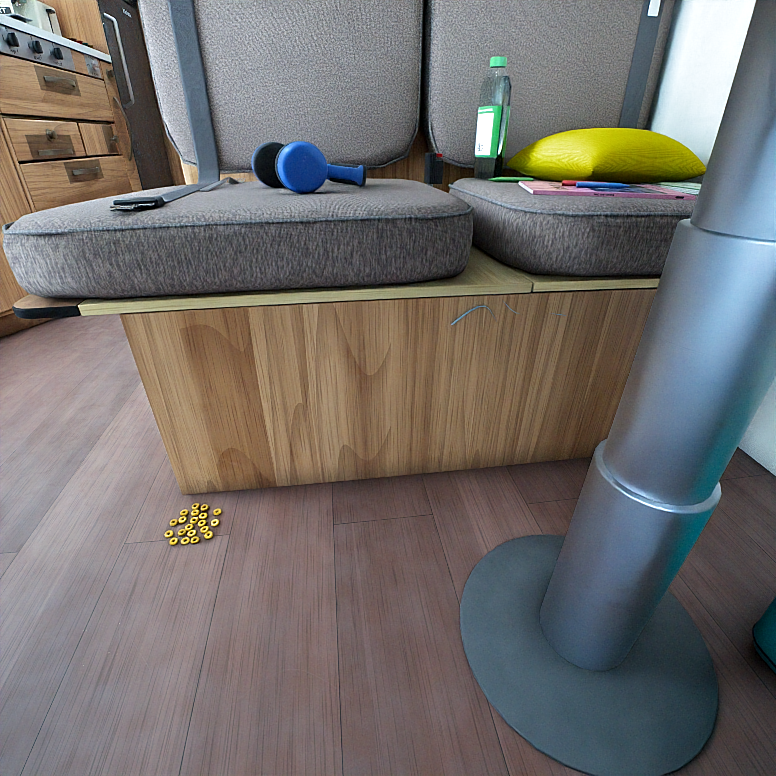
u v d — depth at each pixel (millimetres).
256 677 463
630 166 730
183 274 514
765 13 203
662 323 289
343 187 733
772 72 204
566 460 781
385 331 601
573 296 610
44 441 837
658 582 369
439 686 455
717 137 246
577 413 727
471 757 398
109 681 456
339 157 912
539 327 629
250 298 551
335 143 897
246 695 447
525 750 402
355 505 689
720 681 449
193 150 869
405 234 527
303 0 764
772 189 220
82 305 527
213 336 572
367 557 603
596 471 371
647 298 627
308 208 517
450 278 608
